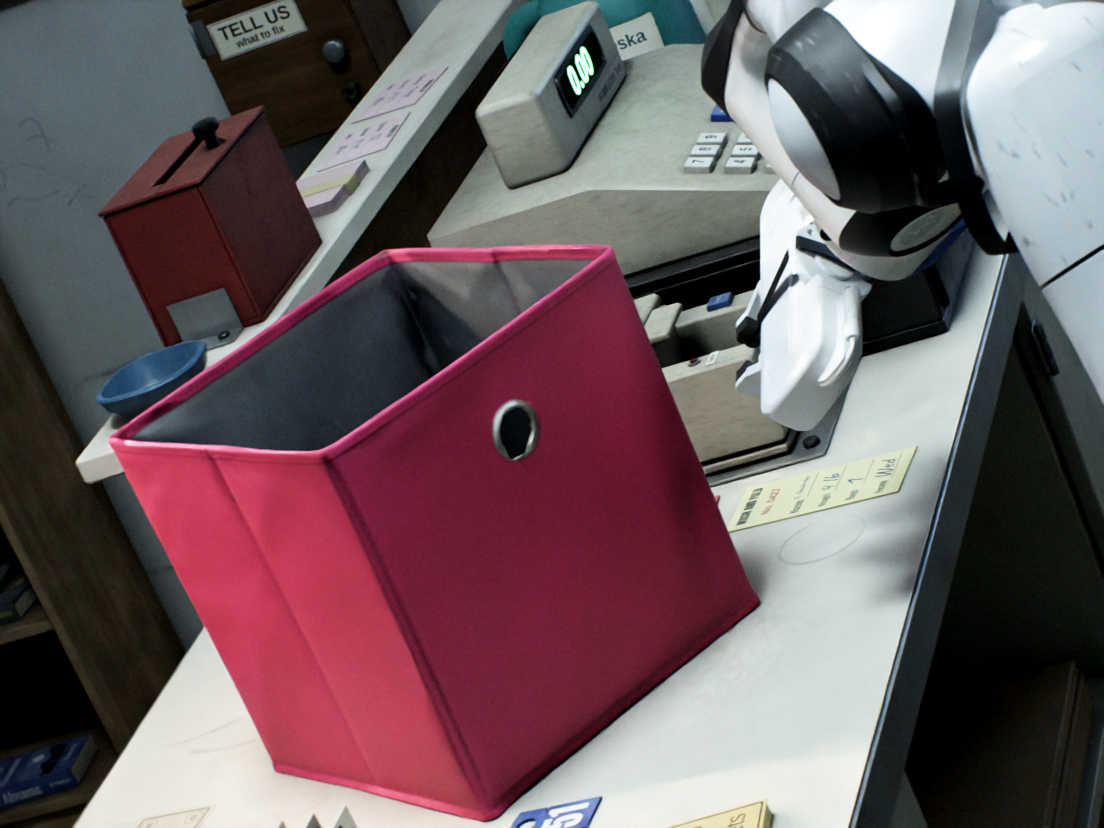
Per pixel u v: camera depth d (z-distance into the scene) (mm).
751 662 2171
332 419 2345
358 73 4195
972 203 1500
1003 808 2592
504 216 2631
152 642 4770
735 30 1920
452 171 3254
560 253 2206
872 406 2488
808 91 1535
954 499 2312
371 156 3075
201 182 2683
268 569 2161
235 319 2722
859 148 1527
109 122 4500
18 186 4578
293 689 2230
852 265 2066
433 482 2066
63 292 4637
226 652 2278
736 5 1878
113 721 4609
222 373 2287
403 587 2058
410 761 2153
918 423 2422
